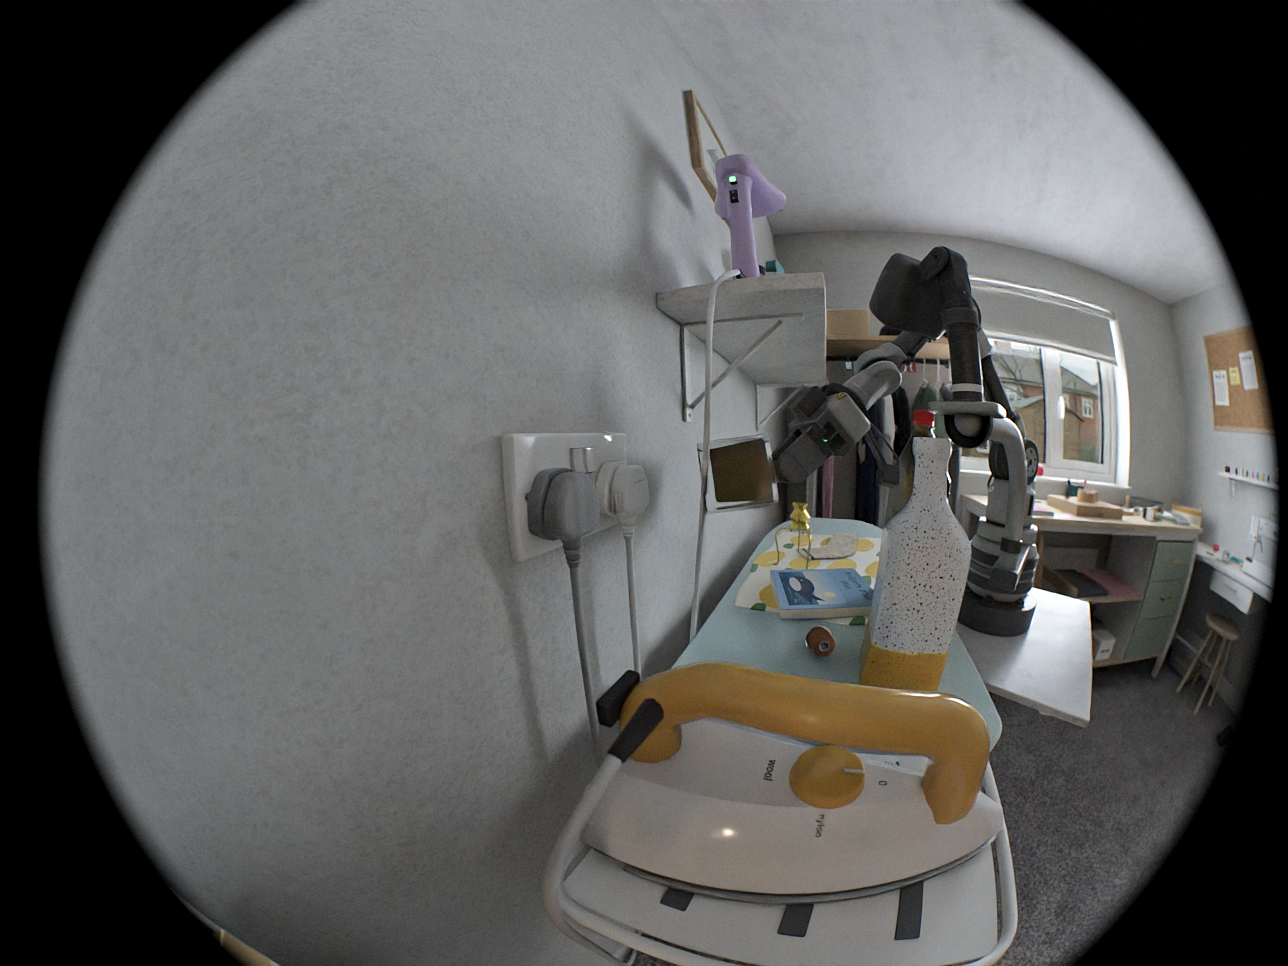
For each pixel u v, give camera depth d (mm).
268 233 58
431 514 172
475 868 160
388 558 148
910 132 590
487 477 207
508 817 204
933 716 104
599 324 300
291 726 84
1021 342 1148
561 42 149
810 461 376
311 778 84
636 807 140
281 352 86
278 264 70
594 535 316
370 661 133
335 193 79
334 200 81
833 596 460
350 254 102
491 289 190
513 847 201
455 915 123
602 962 301
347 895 62
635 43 255
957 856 85
